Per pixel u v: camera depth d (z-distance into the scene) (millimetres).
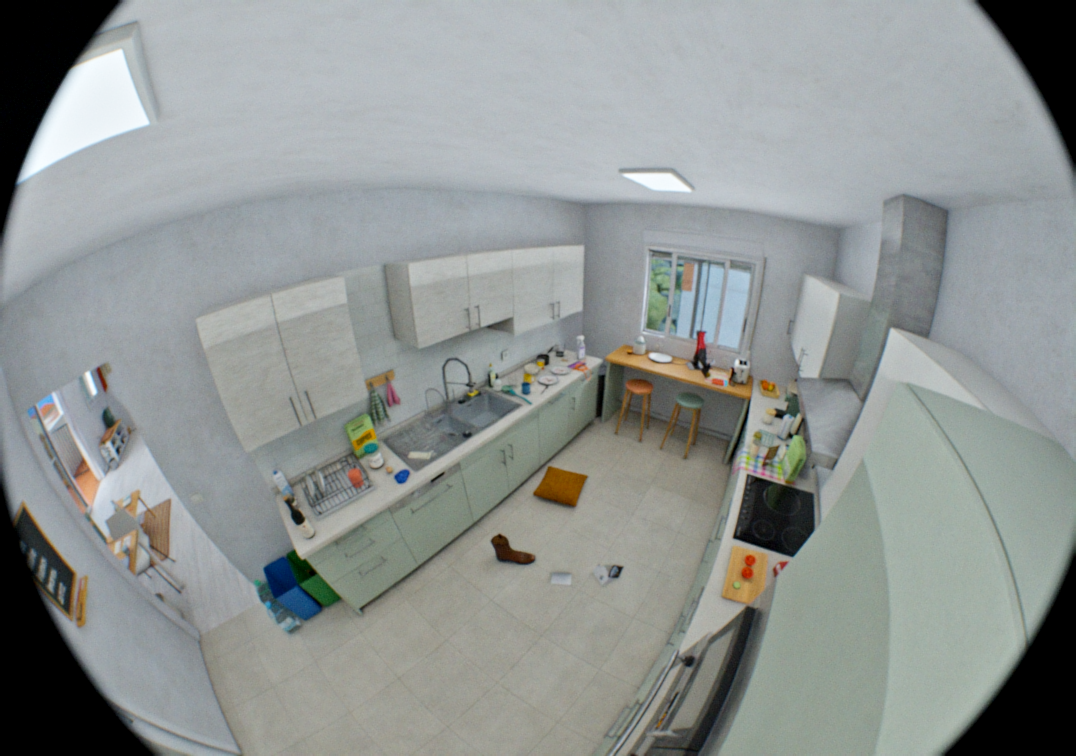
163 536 1223
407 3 202
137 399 643
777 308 2647
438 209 2048
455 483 2069
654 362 3370
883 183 567
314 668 979
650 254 3396
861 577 202
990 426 125
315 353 1323
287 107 372
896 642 78
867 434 637
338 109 476
